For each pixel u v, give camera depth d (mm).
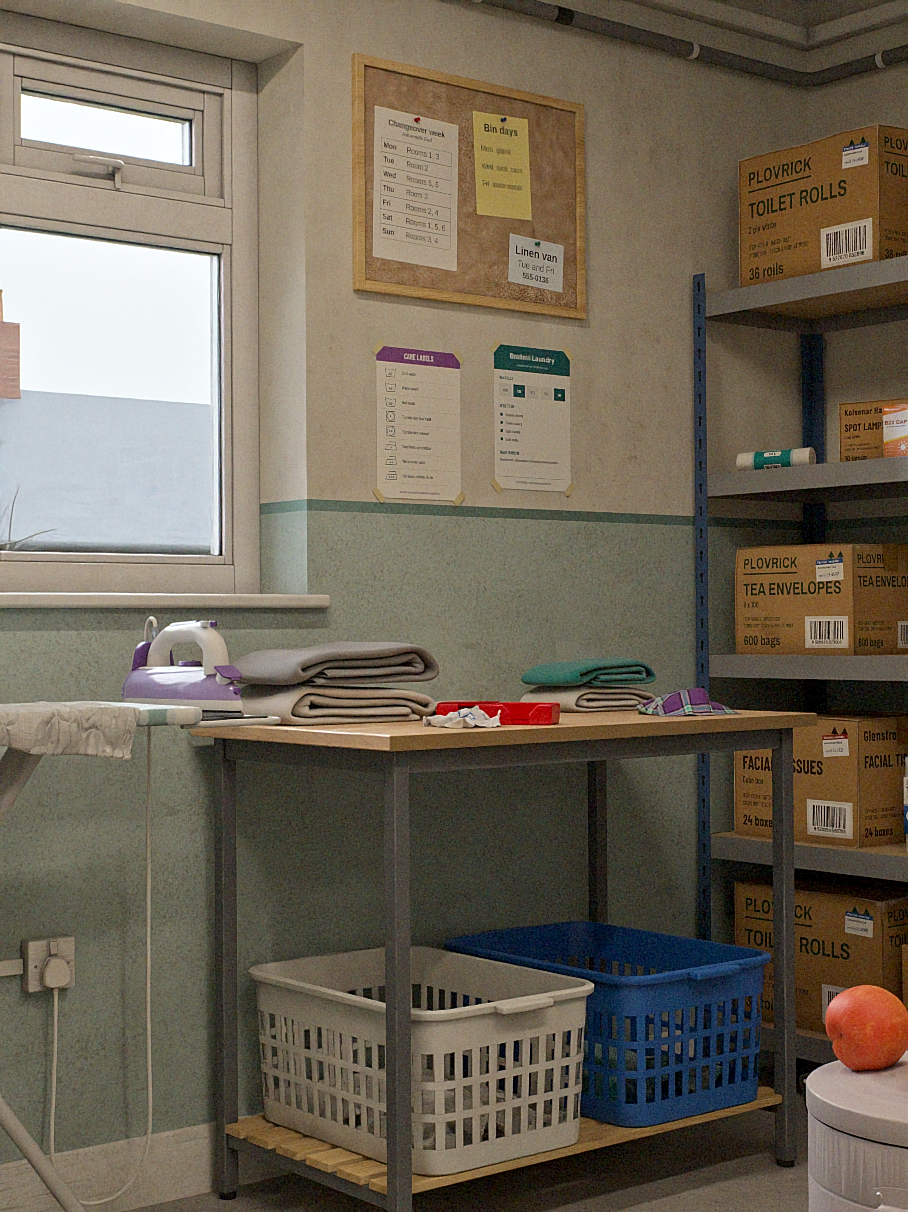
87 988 3255
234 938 3350
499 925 3842
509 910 3859
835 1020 1859
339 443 3609
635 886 4086
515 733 3060
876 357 4317
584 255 3995
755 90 4367
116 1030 3289
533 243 3913
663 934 3717
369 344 3657
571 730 3137
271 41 3556
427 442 3741
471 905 3796
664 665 4151
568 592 3975
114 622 3299
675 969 3684
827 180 3963
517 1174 3479
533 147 3919
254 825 3475
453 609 3779
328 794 3580
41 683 3210
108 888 3284
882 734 3939
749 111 4353
